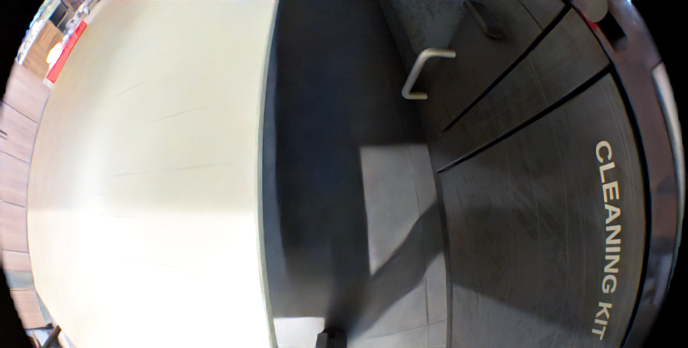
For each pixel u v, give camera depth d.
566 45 0.056
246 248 0.110
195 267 0.107
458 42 0.168
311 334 0.309
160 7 0.158
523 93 0.108
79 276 0.094
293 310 0.317
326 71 0.395
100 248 0.103
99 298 0.094
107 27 0.169
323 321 0.314
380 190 0.354
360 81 0.391
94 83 0.137
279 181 0.355
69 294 0.086
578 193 0.073
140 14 0.160
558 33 0.057
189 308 0.101
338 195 0.352
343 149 0.366
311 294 0.323
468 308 0.200
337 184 0.355
